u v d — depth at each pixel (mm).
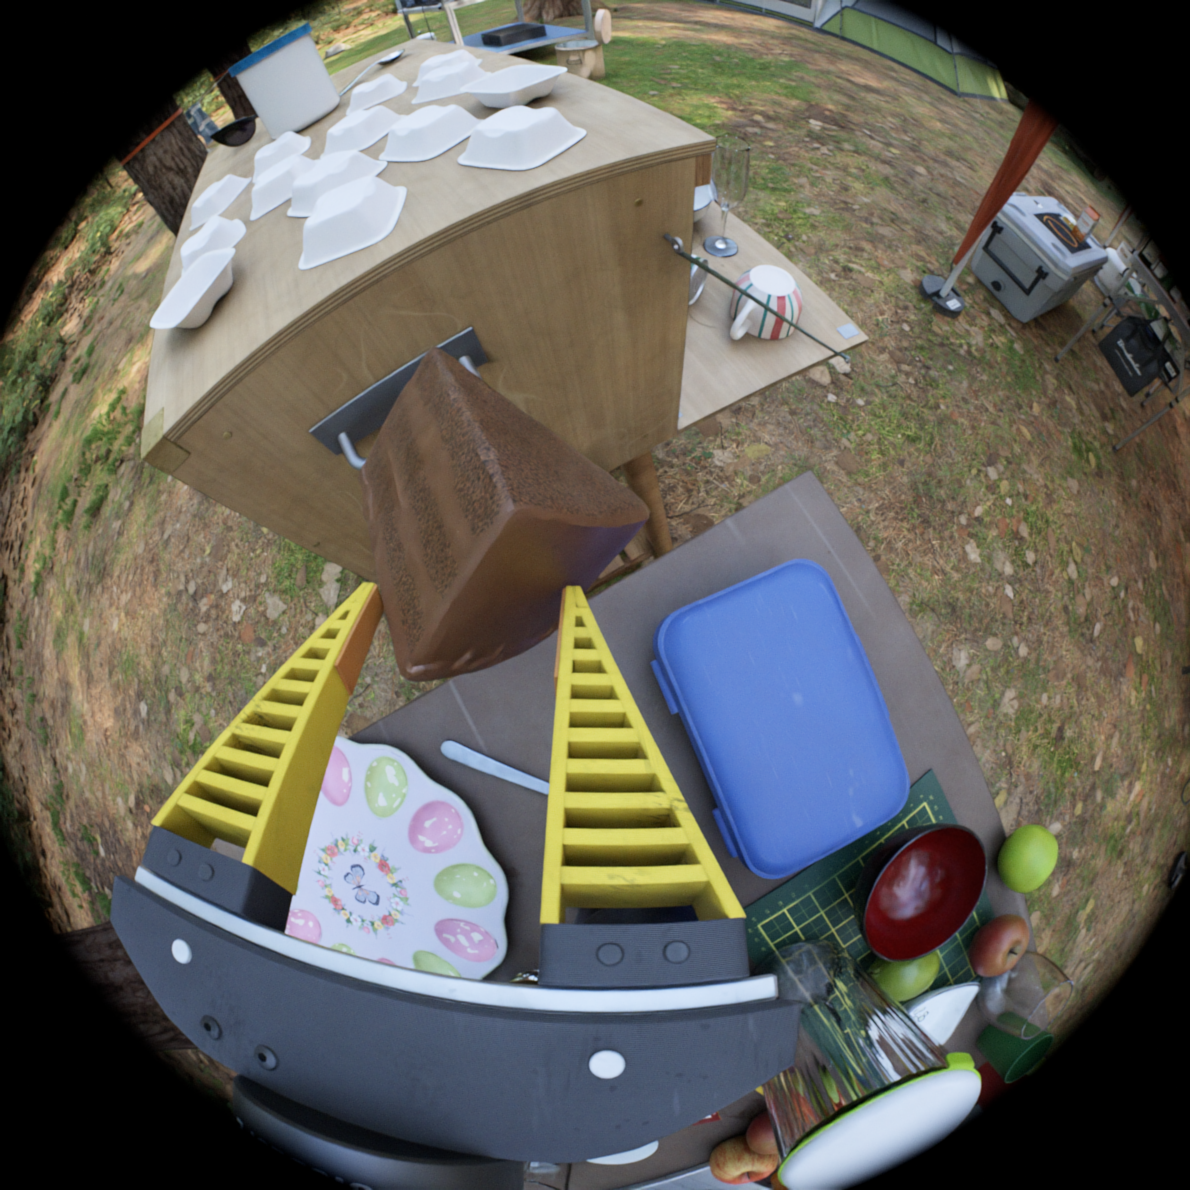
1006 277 1310
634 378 461
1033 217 1020
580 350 384
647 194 258
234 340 219
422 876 362
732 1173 206
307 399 272
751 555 419
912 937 286
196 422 223
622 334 390
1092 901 870
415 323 273
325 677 120
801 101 1911
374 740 410
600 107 246
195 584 1431
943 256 1513
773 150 1728
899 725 375
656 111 240
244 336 218
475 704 411
